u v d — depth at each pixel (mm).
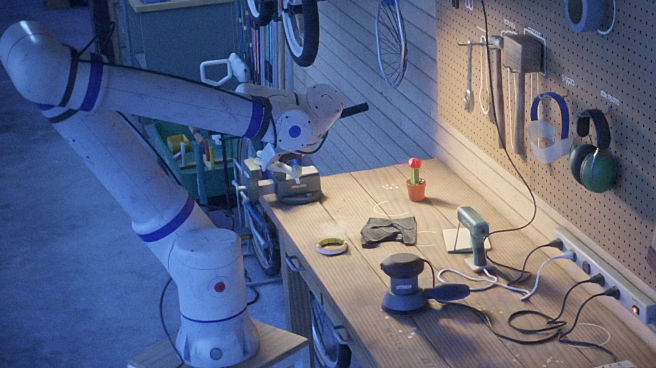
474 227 3478
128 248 6029
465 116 3977
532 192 3651
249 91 3162
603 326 3205
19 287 5684
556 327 3193
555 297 3361
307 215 3931
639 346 3105
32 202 6608
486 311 3304
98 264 5877
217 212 6392
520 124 3453
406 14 4447
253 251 5897
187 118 2958
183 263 3041
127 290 5615
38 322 5367
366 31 4945
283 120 3038
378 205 3992
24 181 6891
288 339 3222
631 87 2937
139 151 3089
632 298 3079
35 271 5832
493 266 3527
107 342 5182
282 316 5333
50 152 7299
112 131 3031
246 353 3140
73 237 6172
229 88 7011
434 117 4339
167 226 3139
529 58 3348
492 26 3659
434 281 3320
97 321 5355
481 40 3737
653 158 2891
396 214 3912
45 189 6770
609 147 3026
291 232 3817
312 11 4545
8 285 5708
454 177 4176
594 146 3095
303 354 3218
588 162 3038
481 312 3288
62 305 5504
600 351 3090
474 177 4083
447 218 3870
